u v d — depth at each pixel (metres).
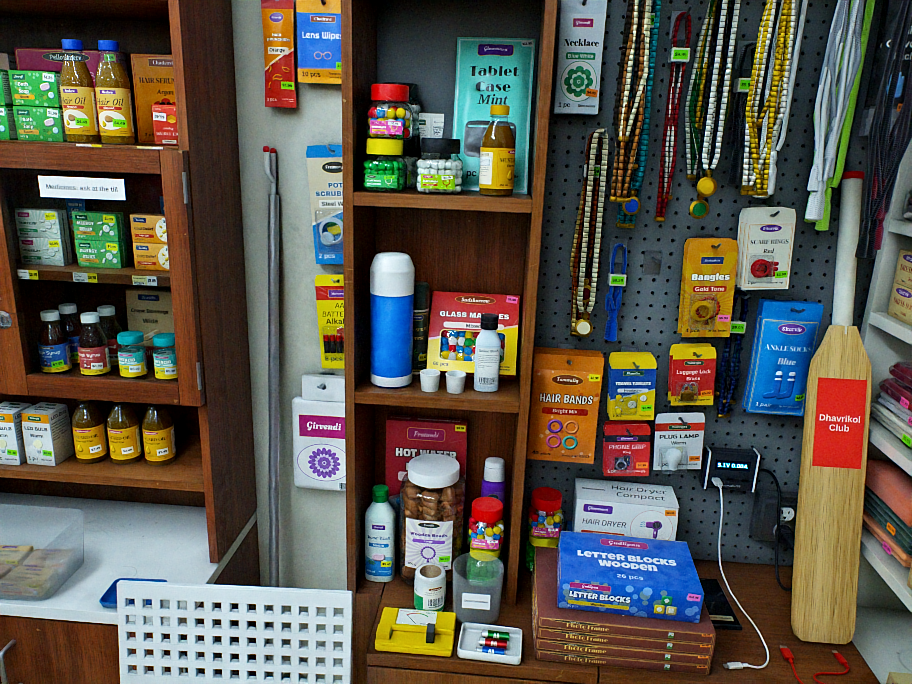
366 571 1.404
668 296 1.361
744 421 1.419
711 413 1.420
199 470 1.387
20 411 1.372
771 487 1.455
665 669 1.190
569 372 1.340
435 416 1.462
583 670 1.189
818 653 1.249
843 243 1.252
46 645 1.273
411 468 1.362
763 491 1.449
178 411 1.535
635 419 1.376
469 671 1.204
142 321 1.441
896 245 1.257
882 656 1.320
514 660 1.190
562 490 1.494
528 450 1.391
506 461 1.478
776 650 1.253
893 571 1.189
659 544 1.303
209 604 1.155
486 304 1.339
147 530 1.499
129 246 1.438
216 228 1.287
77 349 1.400
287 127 1.353
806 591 1.266
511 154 1.149
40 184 1.184
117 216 1.256
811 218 1.157
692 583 1.191
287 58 1.287
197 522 1.536
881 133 1.120
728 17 1.196
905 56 1.162
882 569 1.207
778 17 1.192
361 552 1.403
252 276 1.443
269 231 1.381
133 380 1.275
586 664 1.200
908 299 1.204
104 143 1.229
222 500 1.388
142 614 1.160
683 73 1.218
